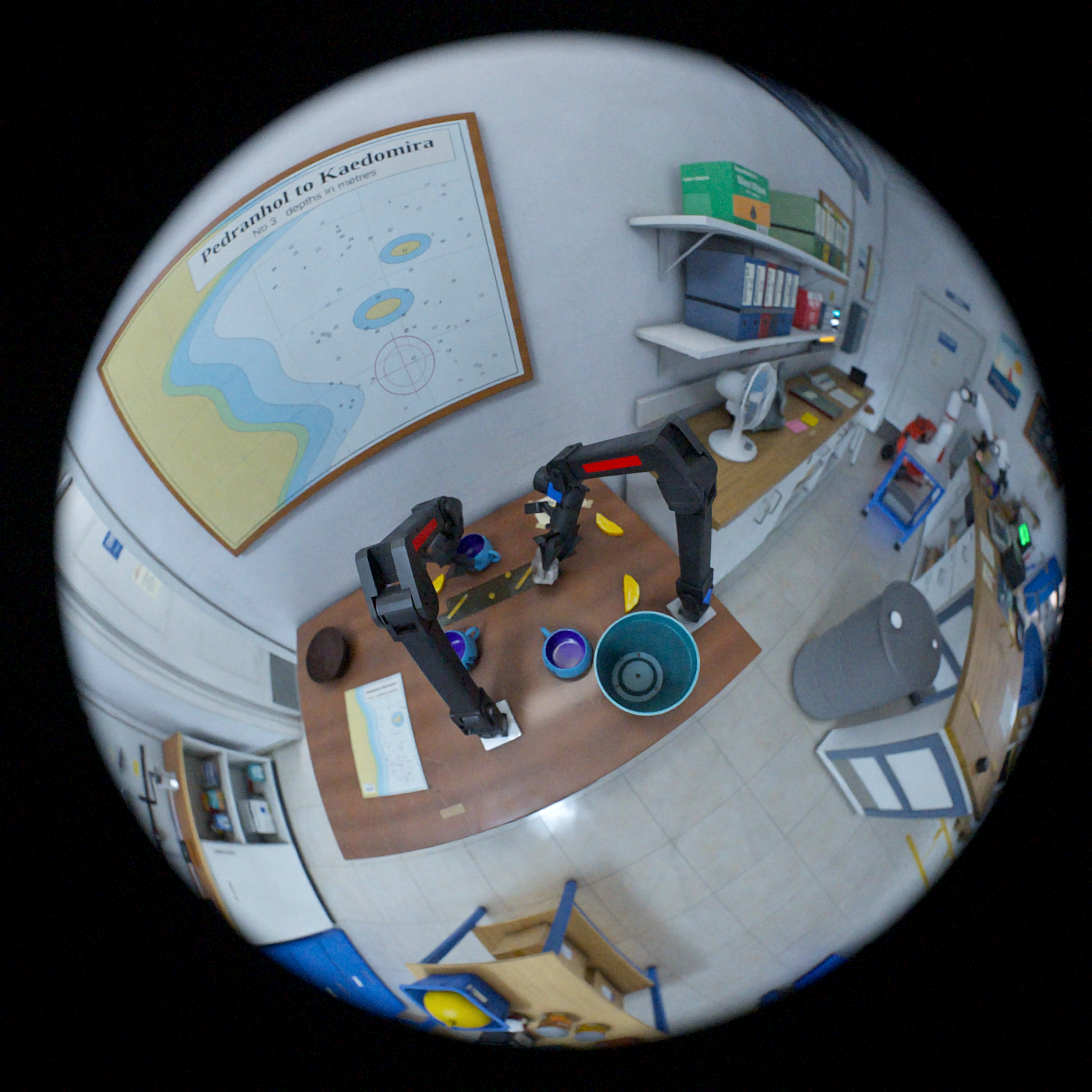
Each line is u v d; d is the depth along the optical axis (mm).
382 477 670
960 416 914
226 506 413
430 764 514
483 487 872
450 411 637
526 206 369
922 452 996
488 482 869
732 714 1173
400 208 260
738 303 543
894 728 491
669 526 1052
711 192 327
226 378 272
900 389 1635
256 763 985
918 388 1380
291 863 540
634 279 605
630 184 374
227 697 830
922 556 1198
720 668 564
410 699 611
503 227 392
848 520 1673
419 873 794
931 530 1146
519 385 703
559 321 622
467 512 903
